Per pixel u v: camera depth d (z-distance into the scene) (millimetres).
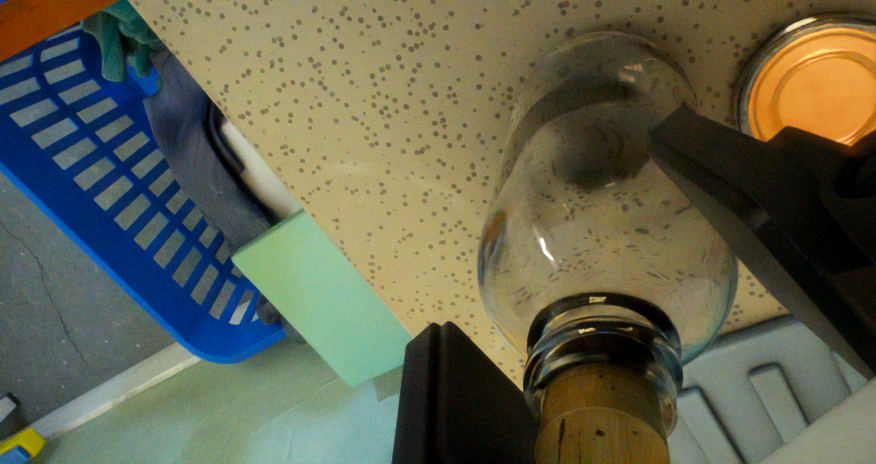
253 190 1147
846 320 75
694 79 167
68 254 1463
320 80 183
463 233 197
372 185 195
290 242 725
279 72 184
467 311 210
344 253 208
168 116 1163
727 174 77
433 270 205
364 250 206
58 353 1609
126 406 1439
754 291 191
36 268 1497
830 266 68
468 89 177
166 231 1187
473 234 197
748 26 159
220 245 1255
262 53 182
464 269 203
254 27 179
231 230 1165
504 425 100
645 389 91
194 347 1145
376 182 194
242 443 990
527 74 173
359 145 190
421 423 87
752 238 77
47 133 1329
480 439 90
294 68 182
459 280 205
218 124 1137
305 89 185
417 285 208
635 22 163
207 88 190
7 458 1442
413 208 196
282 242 726
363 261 207
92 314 1533
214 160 1090
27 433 1451
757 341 192
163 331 1521
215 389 1212
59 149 1104
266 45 181
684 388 203
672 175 101
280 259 737
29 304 1551
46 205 1058
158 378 1420
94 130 1159
